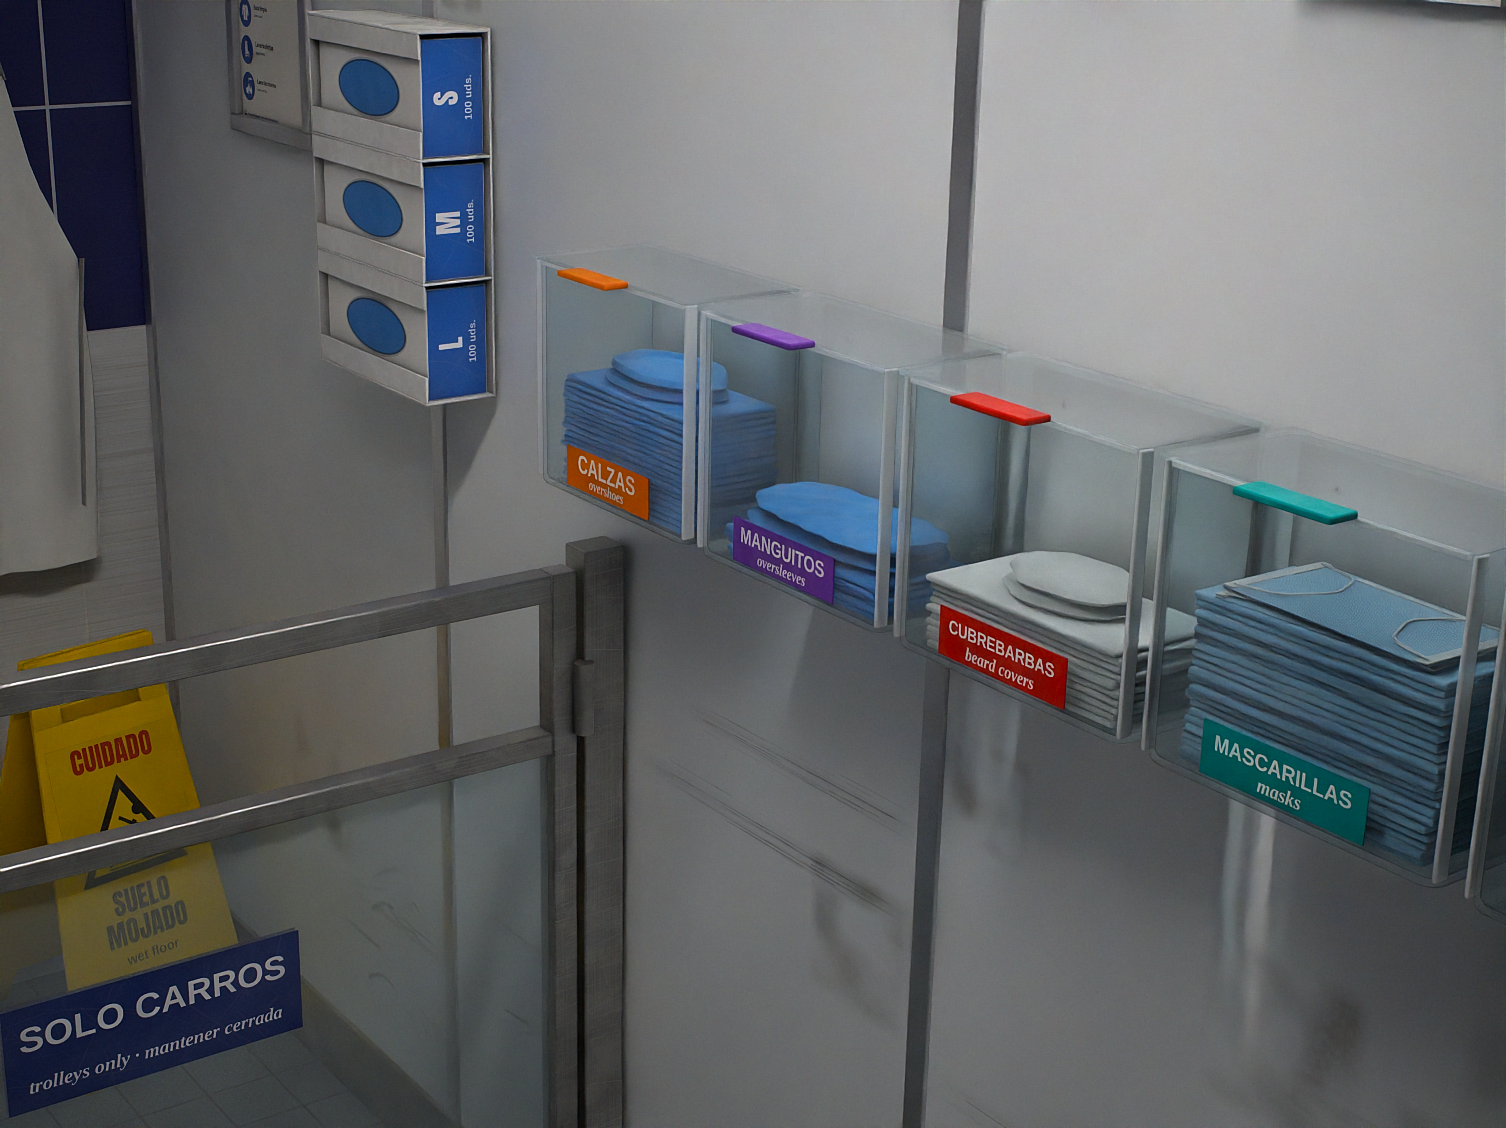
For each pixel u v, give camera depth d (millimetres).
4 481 3225
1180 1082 1803
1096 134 1700
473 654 2678
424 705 2810
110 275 3295
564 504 2443
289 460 3017
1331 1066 1667
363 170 2485
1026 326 1799
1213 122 1604
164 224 3233
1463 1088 1569
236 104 2917
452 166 2406
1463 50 1426
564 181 2329
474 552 2631
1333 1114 1674
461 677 2714
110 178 3256
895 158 1894
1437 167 1457
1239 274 1608
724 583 2215
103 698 3267
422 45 2347
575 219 2324
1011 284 1804
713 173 2112
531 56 2340
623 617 2359
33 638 3377
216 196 3064
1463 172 1441
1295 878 1664
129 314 3329
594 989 2475
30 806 3268
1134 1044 1841
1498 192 1423
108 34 3198
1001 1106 1998
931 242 1875
